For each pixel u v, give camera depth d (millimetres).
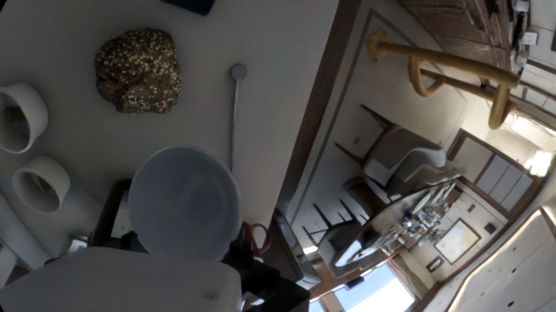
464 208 3101
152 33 151
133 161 239
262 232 476
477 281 1743
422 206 1949
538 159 2891
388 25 1233
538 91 1303
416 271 3681
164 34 160
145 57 152
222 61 222
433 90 1326
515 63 916
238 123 283
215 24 191
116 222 177
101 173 221
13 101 99
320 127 1563
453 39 1160
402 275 3539
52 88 131
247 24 206
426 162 1379
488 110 3908
